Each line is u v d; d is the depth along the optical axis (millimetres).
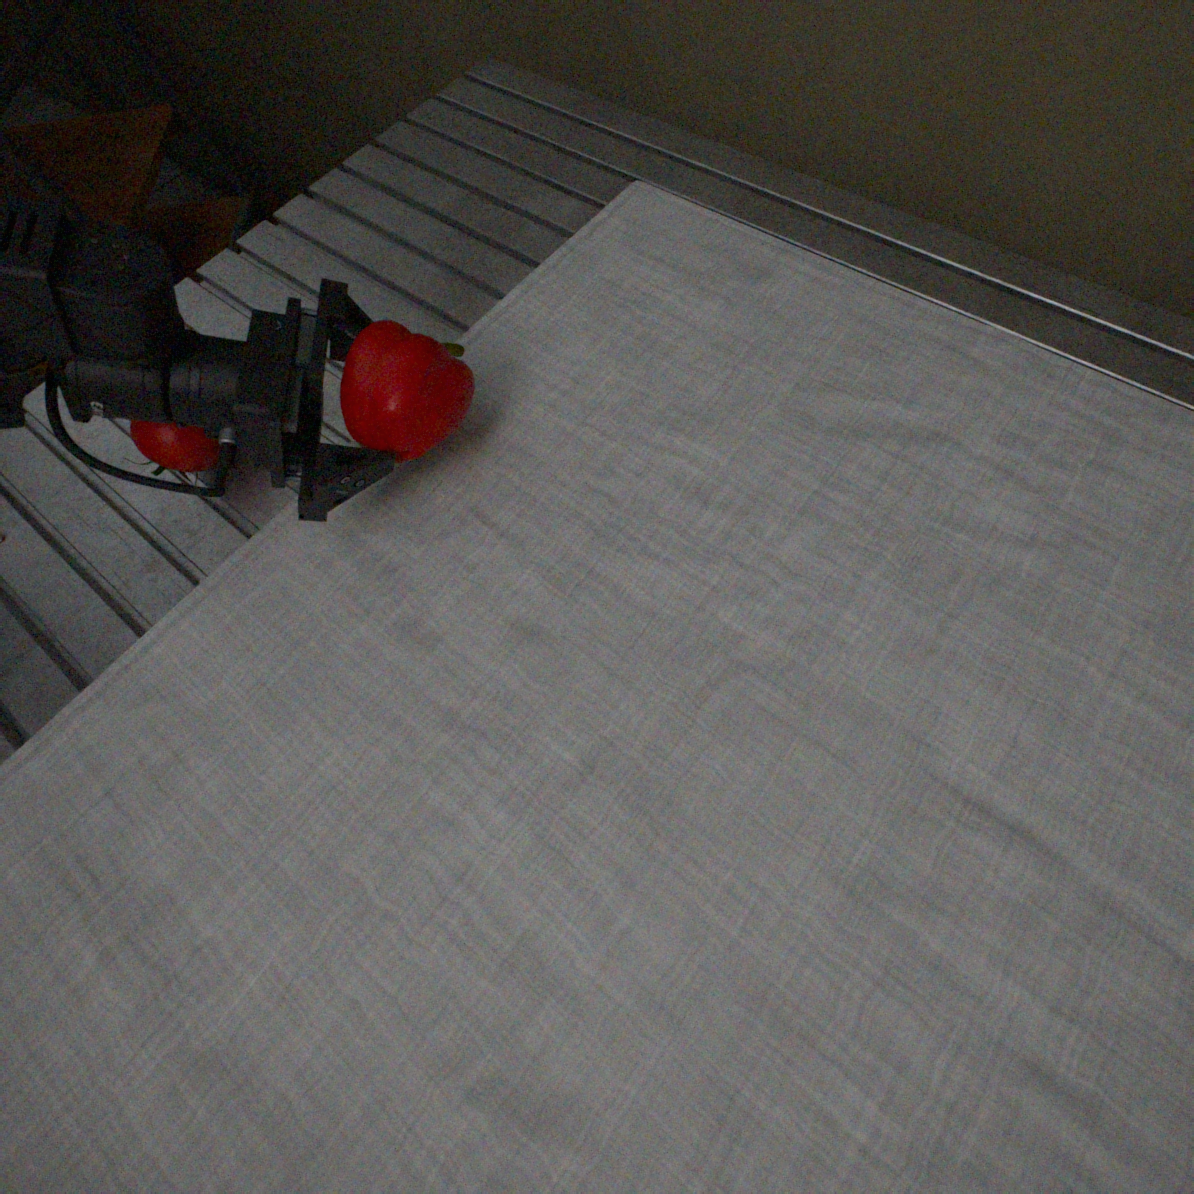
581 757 404
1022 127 562
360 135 1270
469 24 866
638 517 478
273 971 365
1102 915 347
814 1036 333
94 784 420
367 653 446
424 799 400
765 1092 325
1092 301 538
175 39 1444
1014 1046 325
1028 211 613
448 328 581
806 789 386
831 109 653
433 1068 339
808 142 697
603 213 633
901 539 453
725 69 690
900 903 356
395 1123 330
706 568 455
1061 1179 302
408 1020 349
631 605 447
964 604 429
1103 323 529
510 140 700
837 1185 307
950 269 576
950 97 579
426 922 370
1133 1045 322
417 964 361
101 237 339
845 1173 309
